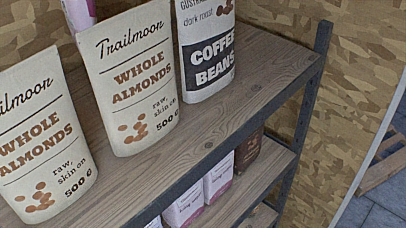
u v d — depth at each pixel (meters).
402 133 2.812
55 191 0.445
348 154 1.043
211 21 0.580
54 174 0.436
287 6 0.925
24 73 0.363
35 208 0.434
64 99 0.417
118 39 0.444
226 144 0.584
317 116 1.061
